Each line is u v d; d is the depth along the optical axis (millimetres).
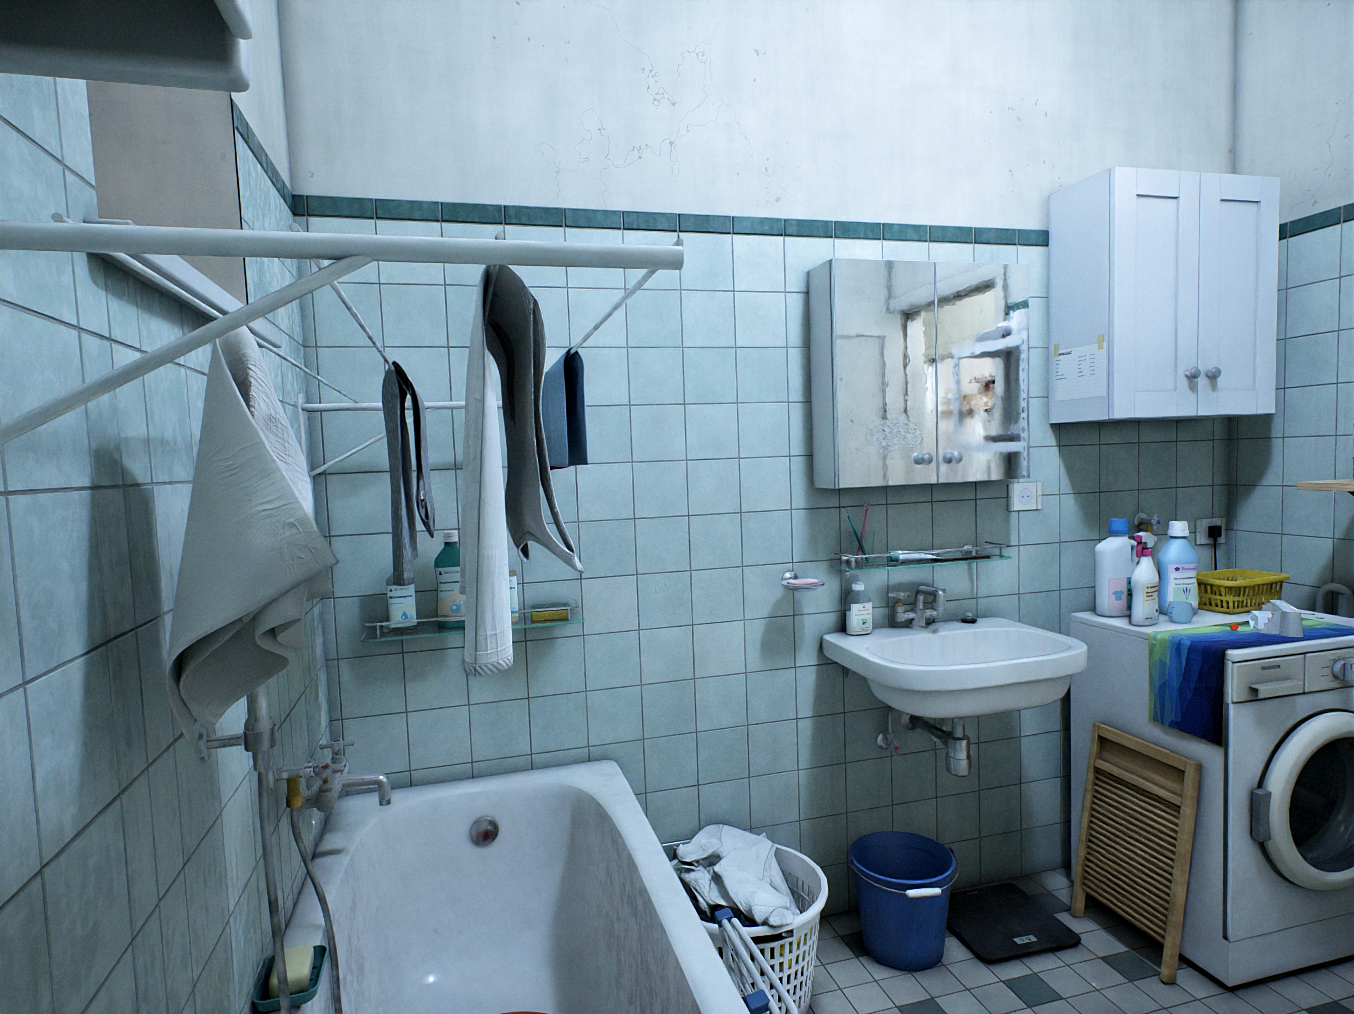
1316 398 2346
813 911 1829
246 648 865
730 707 2199
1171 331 2229
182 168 1340
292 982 1196
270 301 487
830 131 2179
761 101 2122
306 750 1640
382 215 1884
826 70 2166
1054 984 1996
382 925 1775
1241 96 2519
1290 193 2389
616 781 1964
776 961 1802
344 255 497
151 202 1331
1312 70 2314
